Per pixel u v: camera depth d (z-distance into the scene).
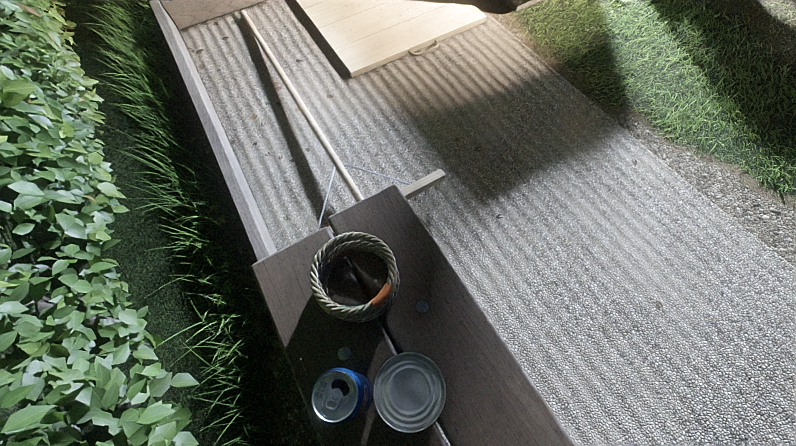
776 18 1.514
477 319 0.551
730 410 0.858
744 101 1.312
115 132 1.339
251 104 1.381
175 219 1.155
